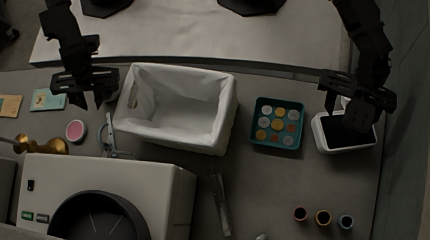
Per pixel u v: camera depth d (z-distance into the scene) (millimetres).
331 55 805
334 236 803
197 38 855
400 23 668
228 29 843
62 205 639
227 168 838
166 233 665
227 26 843
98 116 888
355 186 794
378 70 539
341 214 800
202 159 847
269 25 827
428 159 481
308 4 810
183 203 745
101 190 678
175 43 864
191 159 851
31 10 1946
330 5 801
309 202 811
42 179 700
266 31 828
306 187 811
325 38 806
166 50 868
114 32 892
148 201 663
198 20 854
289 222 818
